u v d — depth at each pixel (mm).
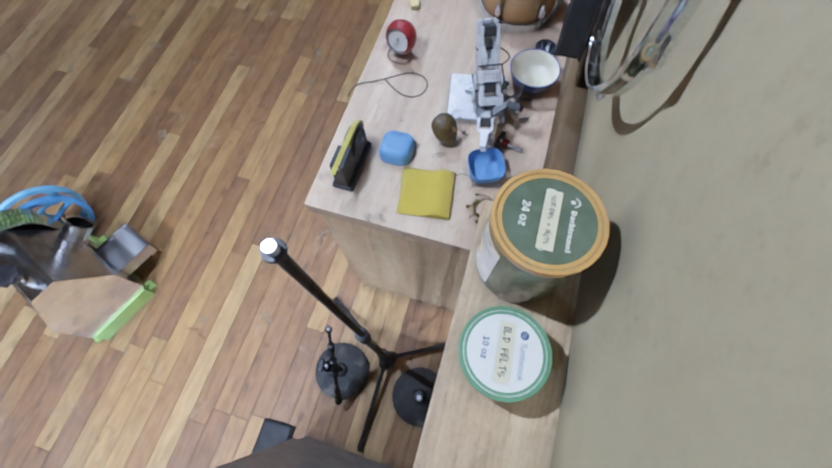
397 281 1614
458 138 1173
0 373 1765
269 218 2004
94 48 2479
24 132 2255
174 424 1665
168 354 1772
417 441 1612
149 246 1798
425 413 1623
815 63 244
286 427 1640
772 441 203
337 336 1777
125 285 1709
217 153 2159
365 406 1667
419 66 1280
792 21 276
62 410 1700
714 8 395
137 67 2409
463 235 1060
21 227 1654
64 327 1579
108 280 1620
